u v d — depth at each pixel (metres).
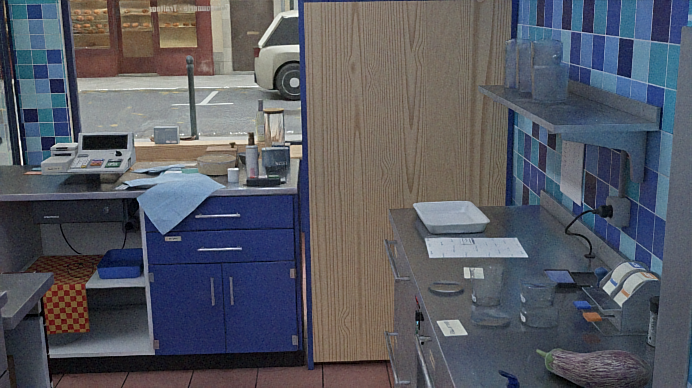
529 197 3.273
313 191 3.521
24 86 5.945
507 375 1.564
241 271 3.555
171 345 3.624
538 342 1.846
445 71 3.421
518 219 2.857
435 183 3.536
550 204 2.914
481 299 2.113
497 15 3.375
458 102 3.455
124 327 3.912
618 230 2.318
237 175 3.595
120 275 3.645
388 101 3.441
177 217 3.458
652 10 2.050
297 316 3.637
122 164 3.596
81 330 3.634
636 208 2.183
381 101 3.440
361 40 3.376
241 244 3.525
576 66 2.650
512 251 2.498
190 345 3.628
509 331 1.909
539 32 3.070
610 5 2.336
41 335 2.505
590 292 1.979
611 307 1.882
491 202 3.567
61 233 4.105
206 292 3.571
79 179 3.681
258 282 3.570
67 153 3.669
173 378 3.661
